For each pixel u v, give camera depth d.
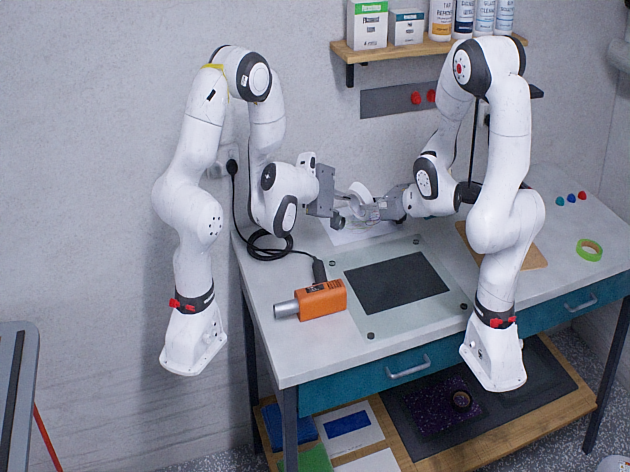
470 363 1.535
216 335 1.604
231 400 2.436
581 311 1.940
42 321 1.982
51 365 2.064
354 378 1.648
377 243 2.017
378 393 2.428
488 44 1.320
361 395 1.686
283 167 1.673
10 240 1.825
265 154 1.647
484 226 1.351
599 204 2.221
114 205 1.920
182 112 1.882
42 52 1.639
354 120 2.122
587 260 1.914
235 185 2.055
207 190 2.024
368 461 2.159
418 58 2.113
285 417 1.626
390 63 2.081
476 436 2.228
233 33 1.839
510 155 1.321
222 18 1.807
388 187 2.293
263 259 1.936
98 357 2.125
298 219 2.147
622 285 1.984
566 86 2.423
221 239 2.120
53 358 2.056
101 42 1.697
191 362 1.538
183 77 1.837
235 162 1.959
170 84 1.831
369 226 2.103
